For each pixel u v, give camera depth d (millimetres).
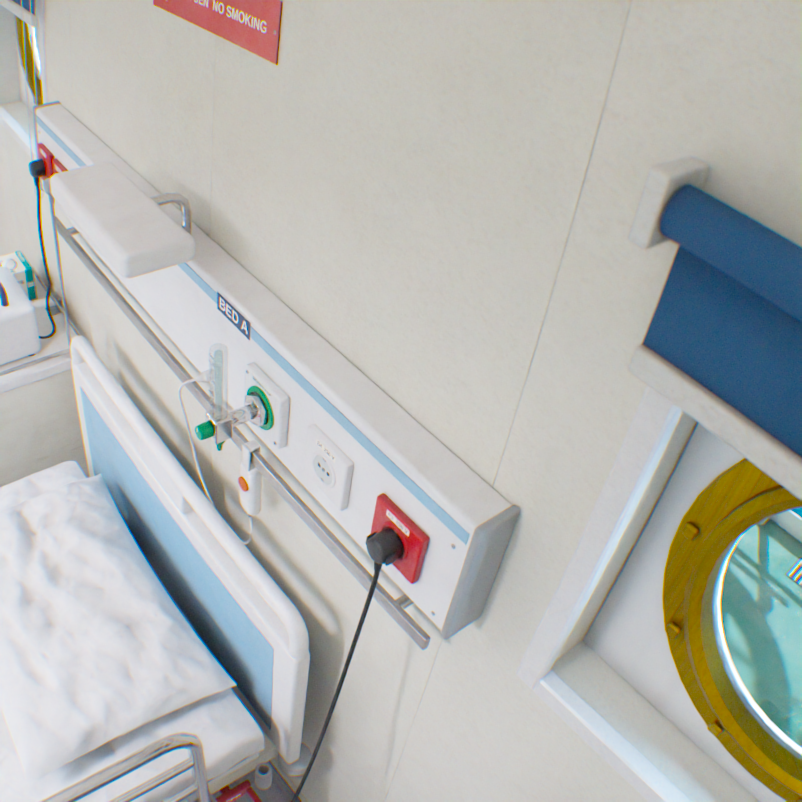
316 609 1360
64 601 1362
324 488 1018
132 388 1765
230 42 980
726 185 536
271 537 1404
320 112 882
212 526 1326
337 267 959
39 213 1623
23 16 1537
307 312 1048
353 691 1364
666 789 802
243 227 1109
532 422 783
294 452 1078
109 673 1275
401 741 1284
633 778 825
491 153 705
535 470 802
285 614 1209
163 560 1646
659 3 522
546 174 664
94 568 1429
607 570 829
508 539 864
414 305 867
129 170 1348
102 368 1593
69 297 1964
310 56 860
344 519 1030
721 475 718
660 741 858
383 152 821
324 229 953
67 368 1881
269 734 1511
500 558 883
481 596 918
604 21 564
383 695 1272
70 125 1486
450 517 839
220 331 1138
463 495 846
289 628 1206
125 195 1096
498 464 845
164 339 1498
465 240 771
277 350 1019
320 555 1269
